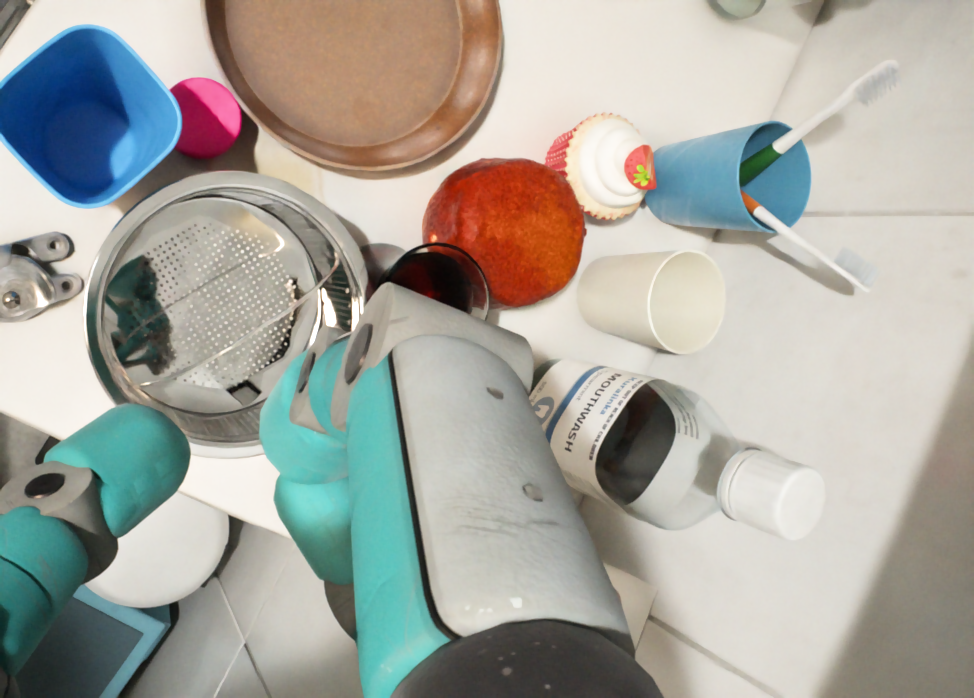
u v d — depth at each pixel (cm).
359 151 43.3
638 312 46.5
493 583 5.7
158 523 93.1
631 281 47.3
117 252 32.3
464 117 45.0
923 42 51.6
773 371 48.5
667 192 52.3
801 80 60.6
